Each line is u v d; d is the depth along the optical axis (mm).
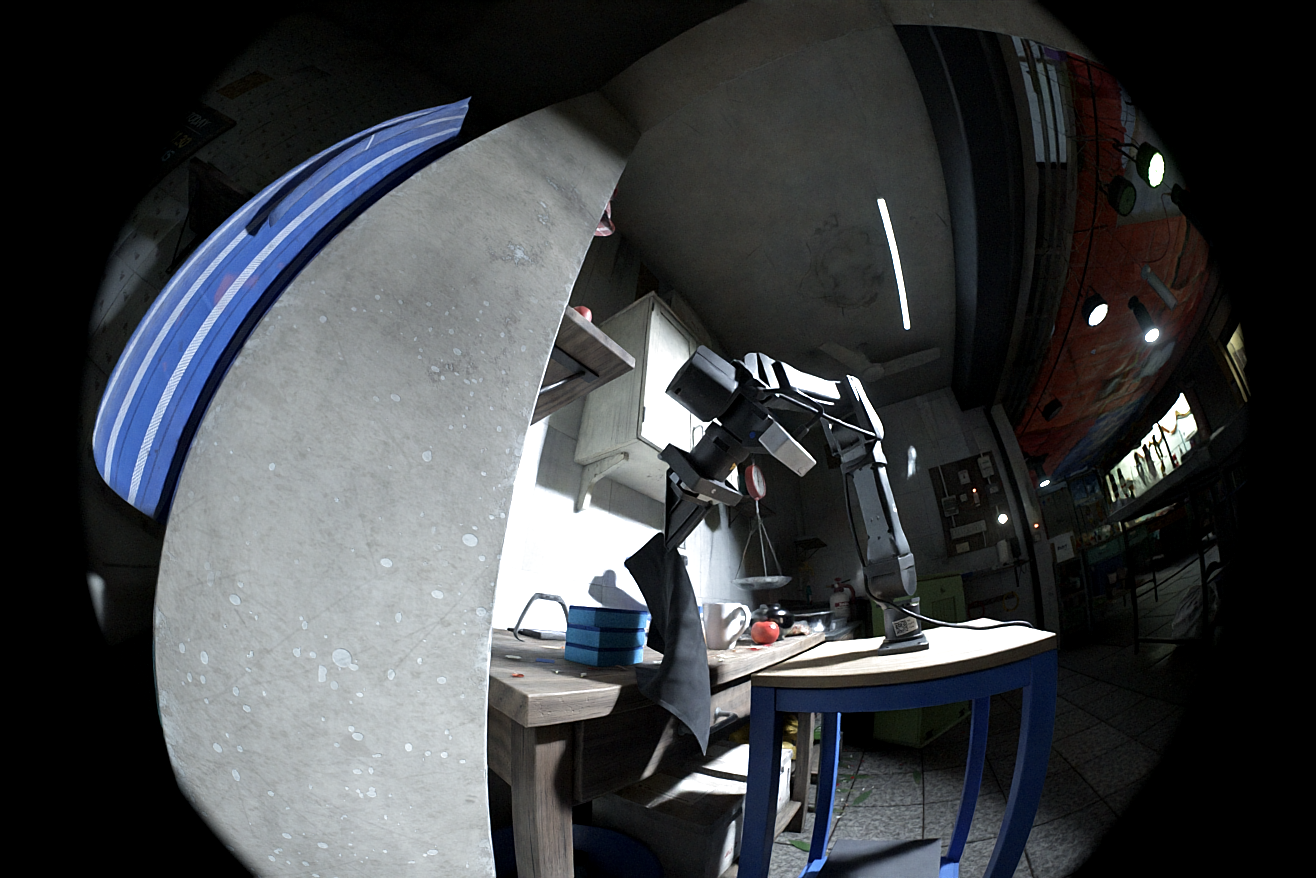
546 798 193
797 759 729
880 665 297
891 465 2915
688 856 364
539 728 223
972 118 570
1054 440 3196
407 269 187
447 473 194
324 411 132
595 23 652
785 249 1794
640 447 964
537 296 297
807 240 1712
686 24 670
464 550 189
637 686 294
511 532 822
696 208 1606
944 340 2224
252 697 51
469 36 573
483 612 186
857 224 1544
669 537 412
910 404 2976
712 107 1068
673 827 419
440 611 164
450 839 91
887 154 1101
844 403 513
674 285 2114
